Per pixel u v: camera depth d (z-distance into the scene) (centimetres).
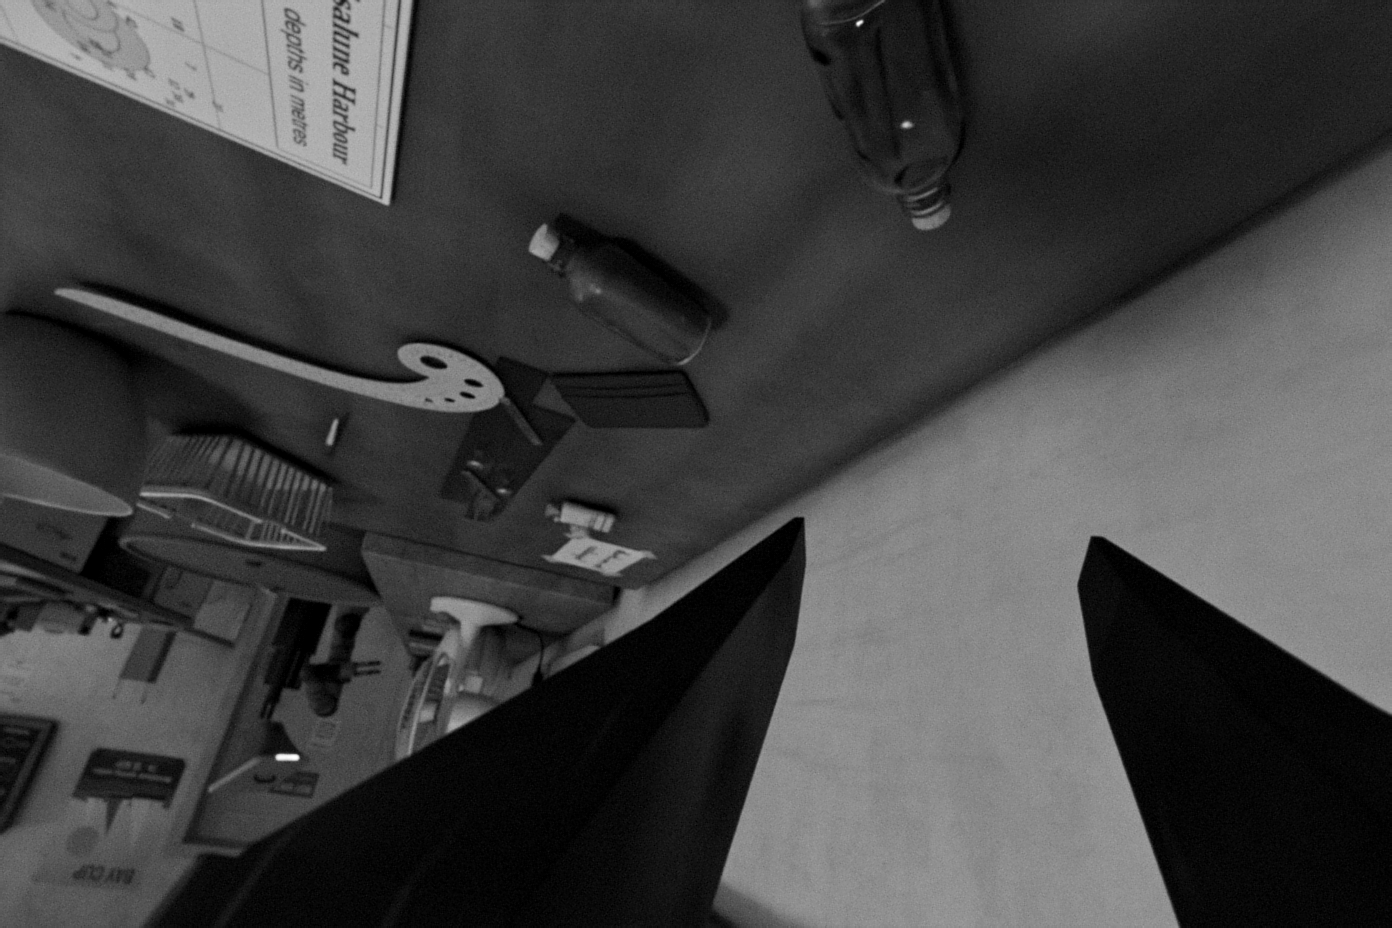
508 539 94.8
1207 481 28.4
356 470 76.6
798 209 31.3
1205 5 21.2
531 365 48.5
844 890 43.7
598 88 27.1
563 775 5.4
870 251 33.1
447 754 5.7
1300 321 26.6
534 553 100.1
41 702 400.5
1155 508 30.3
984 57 23.7
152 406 67.6
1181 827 7.2
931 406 45.5
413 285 41.6
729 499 67.4
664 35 24.7
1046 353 39.3
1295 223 27.7
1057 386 37.8
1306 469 25.0
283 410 63.4
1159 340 32.4
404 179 33.4
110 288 47.4
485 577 123.8
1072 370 37.1
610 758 5.6
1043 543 35.8
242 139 31.9
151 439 77.4
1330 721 5.7
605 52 25.6
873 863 41.7
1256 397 27.4
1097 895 28.1
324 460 75.0
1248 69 22.7
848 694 49.1
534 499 76.6
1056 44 22.9
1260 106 23.8
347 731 457.0
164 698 420.7
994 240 31.3
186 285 45.5
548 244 32.5
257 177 34.8
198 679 429.5
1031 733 33.3
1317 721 5.7
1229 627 7.2
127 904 385.9
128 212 39.1
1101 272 32.1
